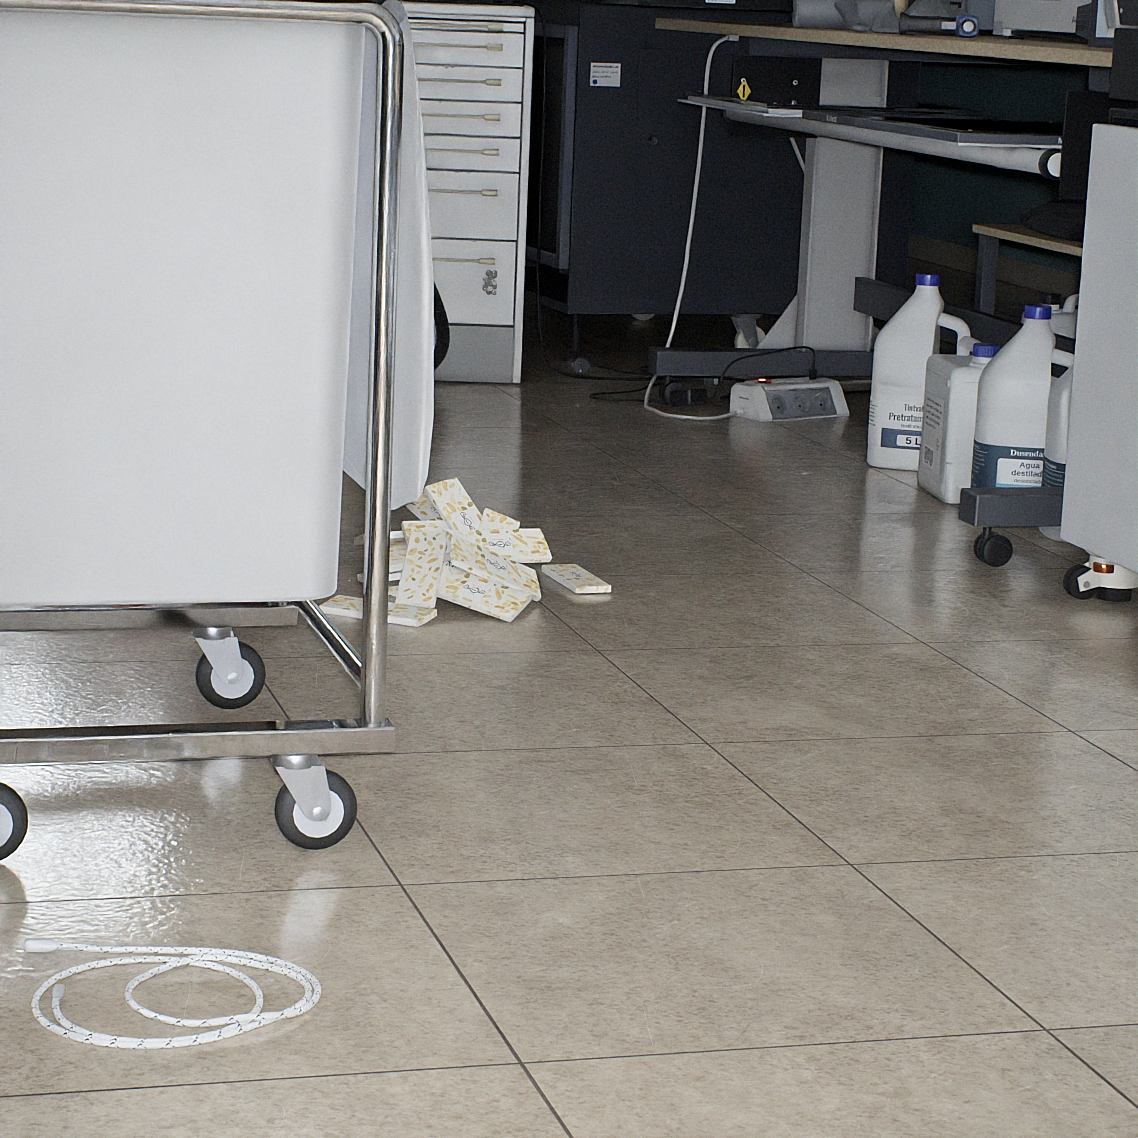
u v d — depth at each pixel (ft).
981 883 8.941
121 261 8.525
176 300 8.596
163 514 8.736
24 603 8.687
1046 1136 6.964
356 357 9.402
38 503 8.625
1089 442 13.055
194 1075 7.119
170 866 8.767
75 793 9.497
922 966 8.149
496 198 19.321
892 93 21.304
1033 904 8.755
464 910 8.468
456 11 19.047
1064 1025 7.727
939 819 9.620
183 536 8.768
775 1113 7.034
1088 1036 7.653
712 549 14.114
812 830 9.431
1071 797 9.957
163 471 8.705
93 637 11.712
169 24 8.404
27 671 11.104
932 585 13.469
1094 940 8.442
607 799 9.689
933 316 16.590
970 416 15.549
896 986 7.975
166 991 7.695
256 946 8.080
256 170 8.571
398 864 8.881
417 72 19.125
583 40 20.431
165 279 8.573
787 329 19.170
